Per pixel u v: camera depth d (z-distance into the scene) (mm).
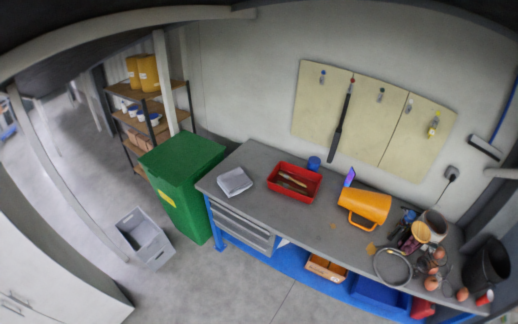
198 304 1379
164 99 1455
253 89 1374
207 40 1330
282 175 1290
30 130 629
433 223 914
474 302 492
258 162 1415
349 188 1072
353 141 1139
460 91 628
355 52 878
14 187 551
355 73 919
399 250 844
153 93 1461
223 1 725
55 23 268
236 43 1228
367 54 848
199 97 1723
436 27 552
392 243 905
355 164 1244
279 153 1503
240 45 1222
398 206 1106
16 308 322
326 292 1310
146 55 1391
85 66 1851
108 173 2519
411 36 660
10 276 338
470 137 686
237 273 1624
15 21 127
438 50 608
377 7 676
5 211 363
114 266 1523
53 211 1866
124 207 2091
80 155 2825
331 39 908
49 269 550
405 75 787
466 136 702
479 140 630
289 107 1300
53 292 561
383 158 1074
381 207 928
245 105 1494
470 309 473
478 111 597
